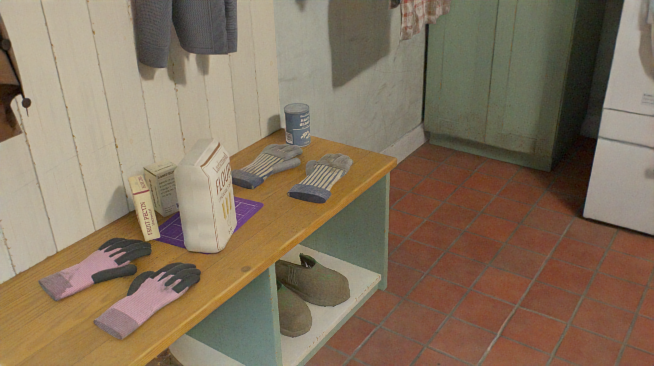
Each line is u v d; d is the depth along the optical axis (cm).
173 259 138.1
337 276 183.9
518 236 224.9
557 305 191.5
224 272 133.3
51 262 138.4
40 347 114.9
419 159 280.9
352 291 190.6
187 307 123.6
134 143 151.7
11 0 118.6
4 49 101.4
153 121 154.9
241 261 136.7
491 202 246.2
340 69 221.9
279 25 188.0
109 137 145.2
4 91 109.1
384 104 255.7
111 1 136.5
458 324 185.3
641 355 172.2
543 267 208.4
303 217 151.9
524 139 261.9
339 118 229.6
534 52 245.6
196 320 122.5
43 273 134.9
